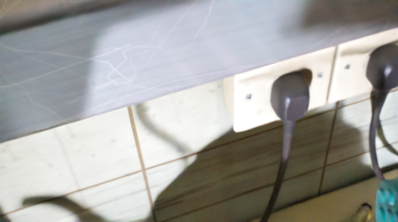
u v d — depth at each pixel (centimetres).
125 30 9.1
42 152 43.5
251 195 60.0
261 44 10.5
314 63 41.7
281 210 63.3
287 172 59.1
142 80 10.0
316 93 44.6
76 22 8.6
